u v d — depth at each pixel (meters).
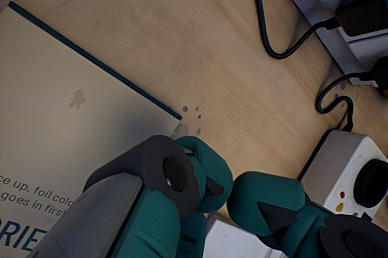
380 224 0.393
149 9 0.171
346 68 0.261
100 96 0.165
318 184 0.250
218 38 0.199
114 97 0.169
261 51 0.220
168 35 0.180
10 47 0.138
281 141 0.255
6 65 0.139
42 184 0.160
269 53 0.220
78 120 0.162
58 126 0.157
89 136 0.167
